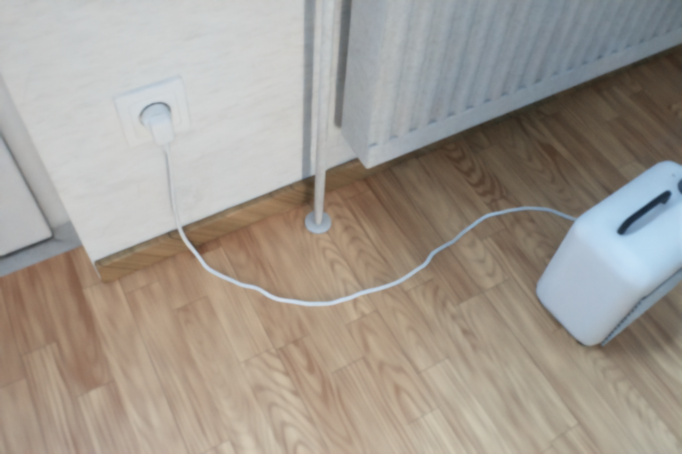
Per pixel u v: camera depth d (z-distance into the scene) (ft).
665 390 2.994
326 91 2.646
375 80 2.582
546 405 2.918
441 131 3.101
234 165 3.054
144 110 2.476
